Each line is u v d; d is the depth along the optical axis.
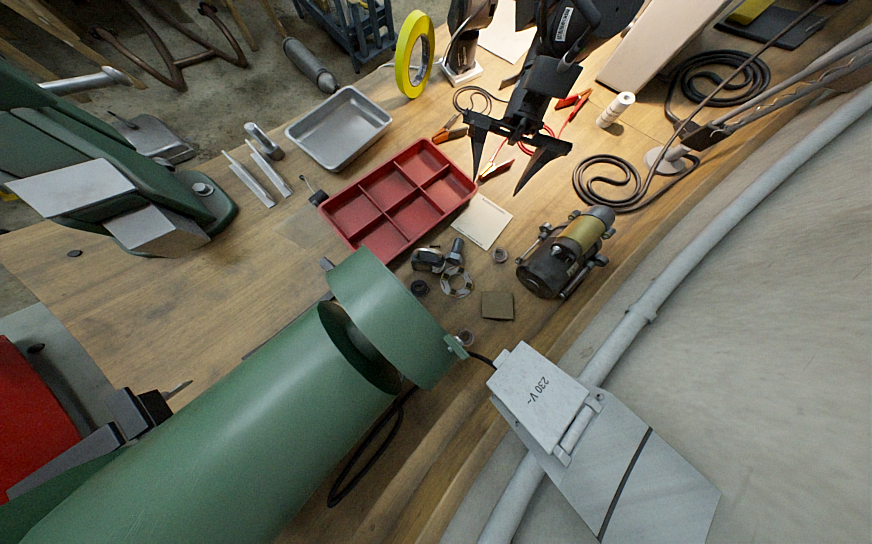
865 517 0.123
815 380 0.155
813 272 0.202
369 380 0.188
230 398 0.179
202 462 0.163
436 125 0.517
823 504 0.128
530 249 0.401
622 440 0.146
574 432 0.146
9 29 1.650
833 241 0.215
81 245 0.405
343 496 0.312
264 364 0.189
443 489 0.273
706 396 0.174
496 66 0.578
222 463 0.163
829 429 0.141
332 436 0.181
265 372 0.184
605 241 0.445
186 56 1.711
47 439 0.341
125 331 0.369
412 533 0.268
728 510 0.139
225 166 0.460
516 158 0.498
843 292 0.183
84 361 0.394
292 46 1.646
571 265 0.353
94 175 0.323
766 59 0.582
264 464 0.166
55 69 1.600
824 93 0.453
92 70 1.619
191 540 0.158
